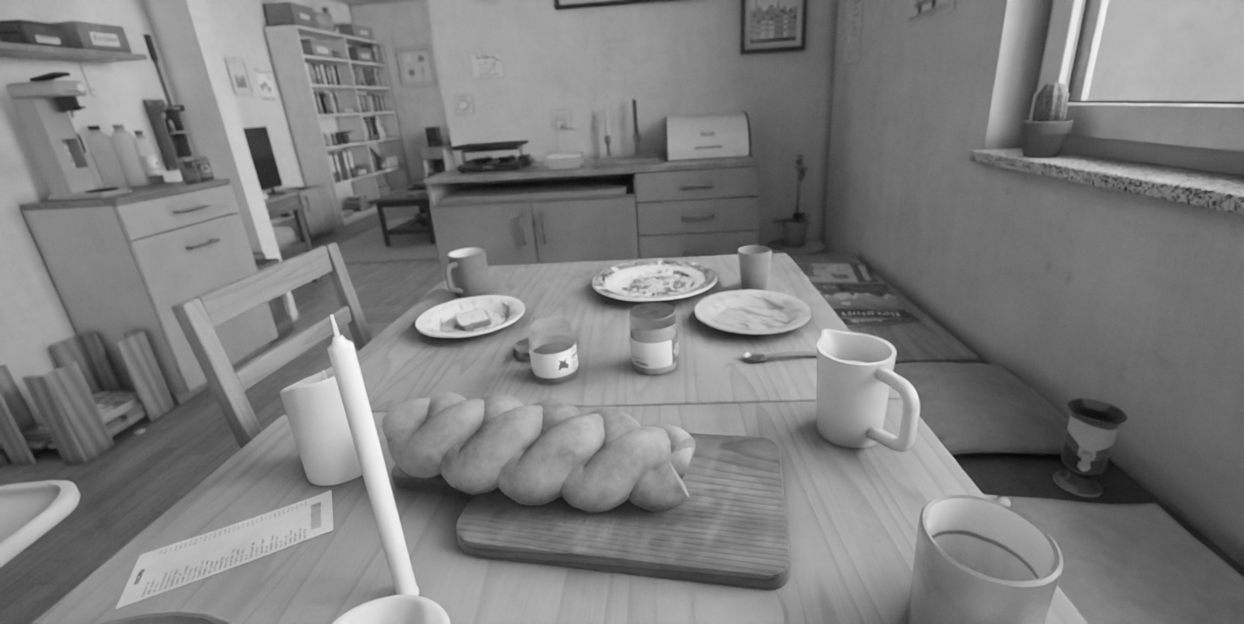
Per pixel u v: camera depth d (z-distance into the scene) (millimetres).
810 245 2578
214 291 933
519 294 1170
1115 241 986
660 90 2631
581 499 484
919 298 1768
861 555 463
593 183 2580
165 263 2239
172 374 2301
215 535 534
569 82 2642
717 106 2642
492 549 479
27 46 1964
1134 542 812
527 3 2532
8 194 2053
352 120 6493
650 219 2383
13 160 2073
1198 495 848
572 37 2572
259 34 5334
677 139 2399
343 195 6586
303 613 443
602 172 2320
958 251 1520
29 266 2111
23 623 1337
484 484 506
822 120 2637
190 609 454
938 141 1606
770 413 676
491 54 2616
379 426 705
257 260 3036
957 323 1540
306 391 556
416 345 946
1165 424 900
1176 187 827
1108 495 906
